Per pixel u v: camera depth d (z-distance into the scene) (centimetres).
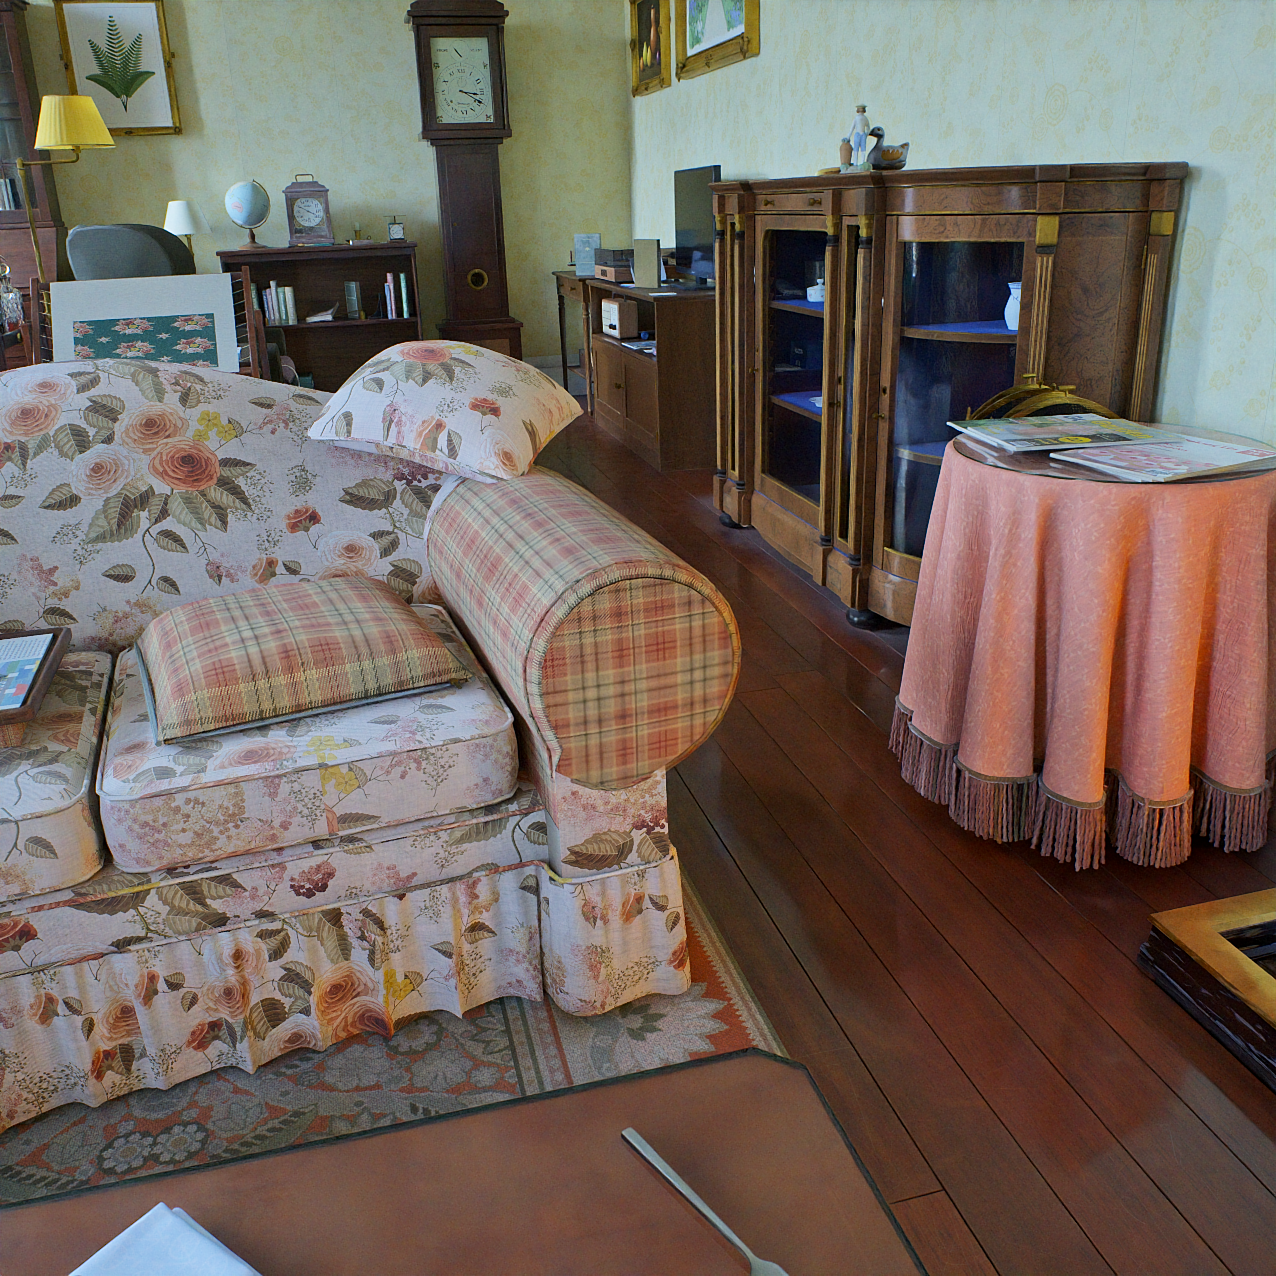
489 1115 85.8
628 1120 84.9
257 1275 71.3
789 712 256.0
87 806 139.8
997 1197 130.2
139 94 578.8
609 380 559.0
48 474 182.3
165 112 584.5
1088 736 183.9
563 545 152.2
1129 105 248.8
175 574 189.8
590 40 626.4
